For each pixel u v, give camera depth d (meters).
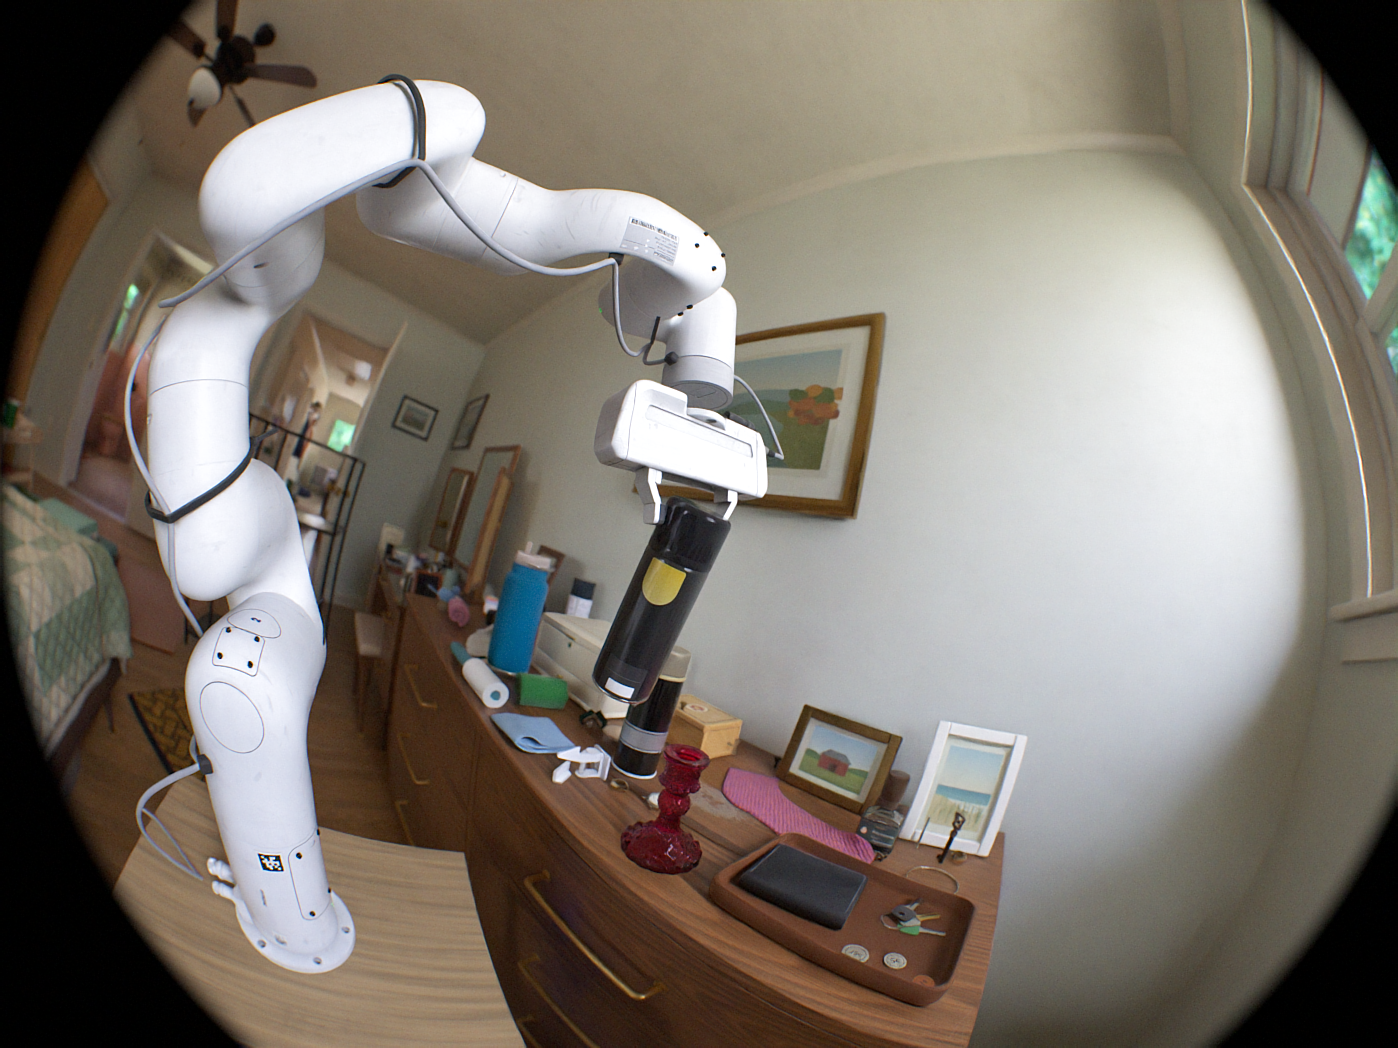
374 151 0.116
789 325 1.020
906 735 0.577
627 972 0.234
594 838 0.321
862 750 0.543
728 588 0.882
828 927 0.236
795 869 0.312
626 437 0.334
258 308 0.138
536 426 1.780
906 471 0.727
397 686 0.867
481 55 0.668
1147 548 0.428
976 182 0.788
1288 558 0.234
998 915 0.349
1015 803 0.429
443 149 0.150
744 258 1.242
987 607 0.571
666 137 1.061
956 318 0.743
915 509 0.696
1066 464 0.548
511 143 1.090
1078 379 0.560
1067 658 0.467
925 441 0.720
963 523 0.636
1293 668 0.179
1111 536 0.473
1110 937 0.202
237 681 0.103
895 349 0.813
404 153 0.131
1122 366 0.507
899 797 0.403
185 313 0.080
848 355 0.857
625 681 0.362
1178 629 0.360
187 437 0.091
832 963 0.183
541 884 0.337
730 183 1.230
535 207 0.250
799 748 0.599
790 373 0.940
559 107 0.937
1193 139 0.302
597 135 1.067
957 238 0.787
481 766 0.477
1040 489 0.568
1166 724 0.324
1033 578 0.539
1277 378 0.271
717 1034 0.161
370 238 1.646
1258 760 0.174
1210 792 0.220
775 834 0.410
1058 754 0.421
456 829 0.491
